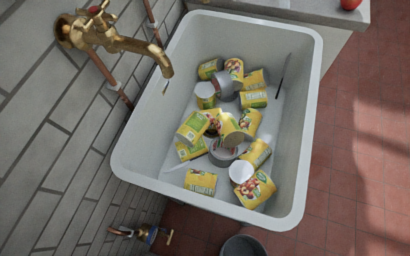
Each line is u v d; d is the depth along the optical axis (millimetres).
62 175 454
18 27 305
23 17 308
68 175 471
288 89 885
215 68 857
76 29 355
